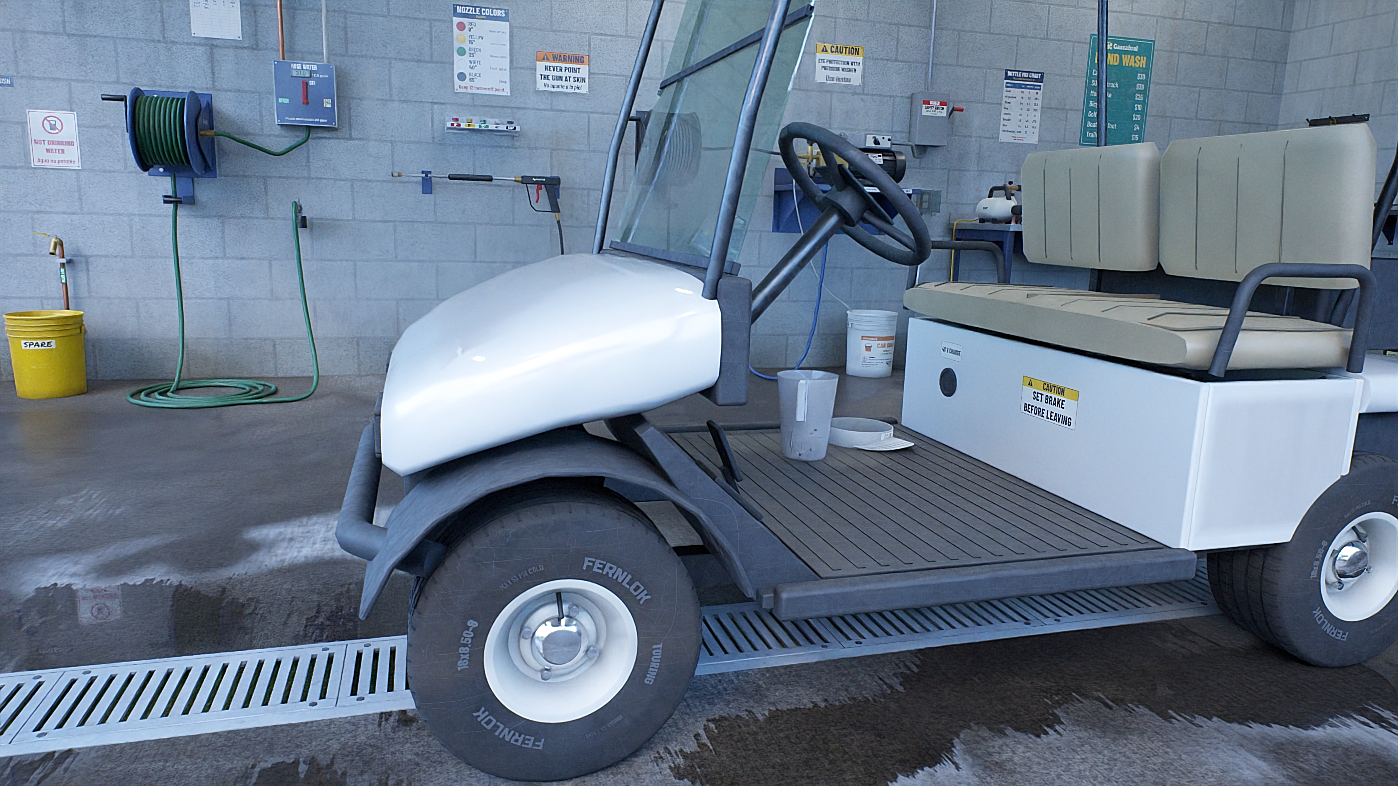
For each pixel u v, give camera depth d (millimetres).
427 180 4827
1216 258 2042
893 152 5384
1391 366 1889
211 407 4041
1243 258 1973
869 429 2578
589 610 1478
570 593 1461
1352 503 1833
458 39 4746
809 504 1942
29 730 1553
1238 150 1945
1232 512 1761
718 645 1939
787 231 5452
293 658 1829
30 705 1629
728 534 1481
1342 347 1758
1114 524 1880
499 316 1528
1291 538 1818
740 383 1438
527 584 1377
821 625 2050
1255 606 1898
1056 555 1693
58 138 4331
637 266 1670
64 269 4386
